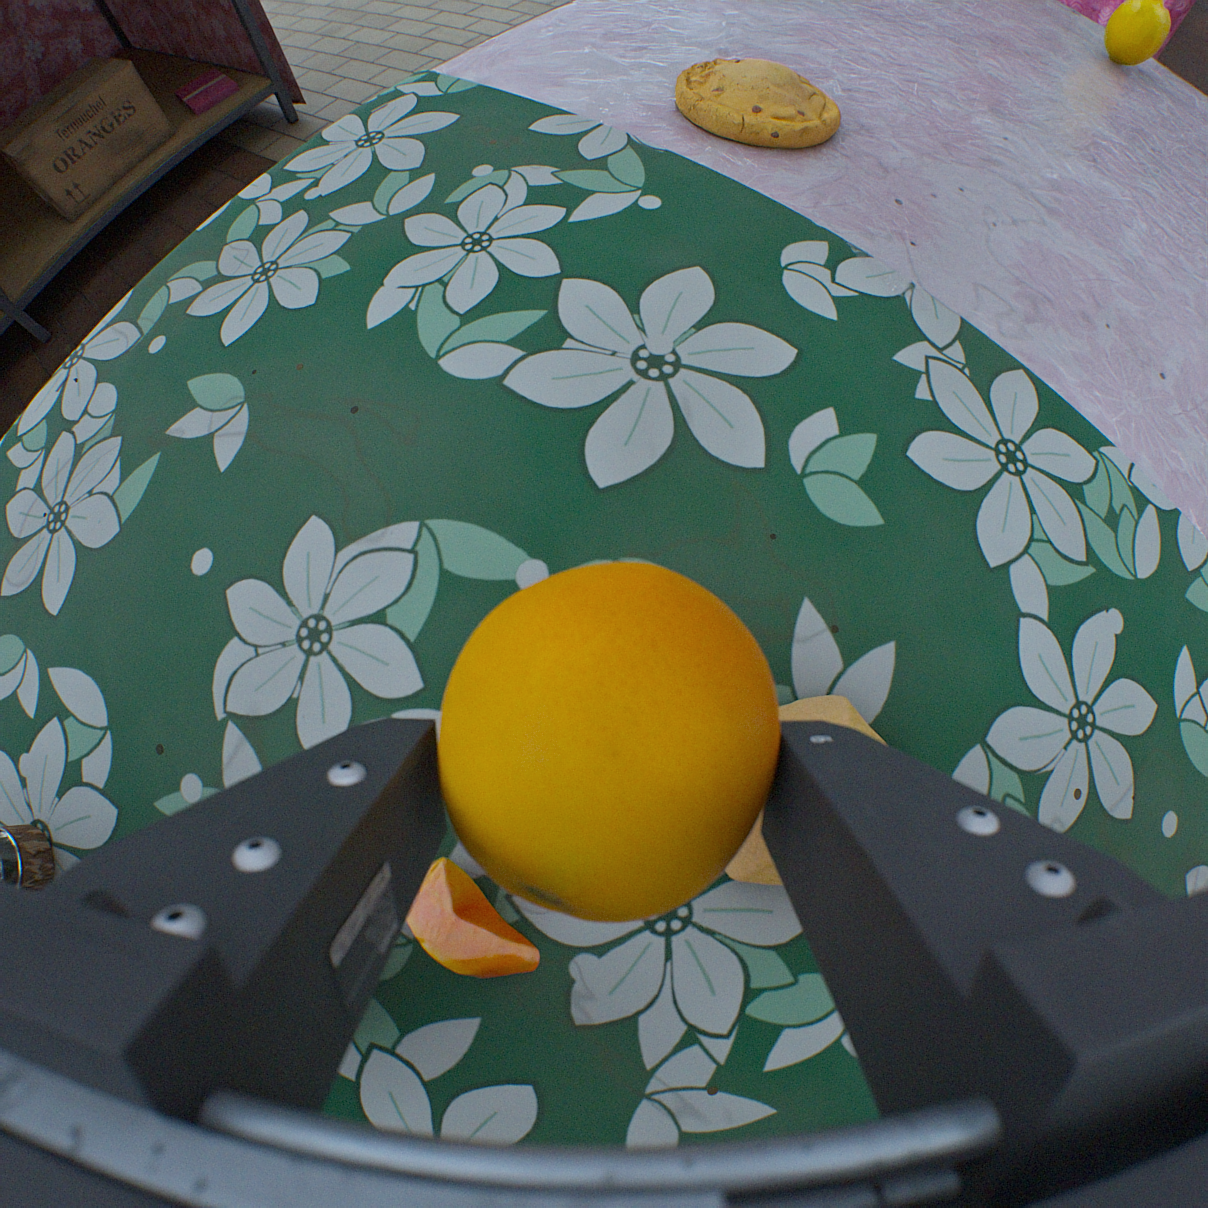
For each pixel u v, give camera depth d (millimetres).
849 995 61
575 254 239
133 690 192
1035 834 62
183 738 188
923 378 224
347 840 66
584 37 302
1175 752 183
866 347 227
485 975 165
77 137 962
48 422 225
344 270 240
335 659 196
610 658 83
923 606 199
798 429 216
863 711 190
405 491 210
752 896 177
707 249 240
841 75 293
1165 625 197
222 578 203
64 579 203
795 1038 163
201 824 64
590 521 206
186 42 1348
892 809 73
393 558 204
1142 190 281
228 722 190
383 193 254
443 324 229
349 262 241
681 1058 163
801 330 229
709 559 203
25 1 1061
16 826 167
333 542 206
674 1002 168
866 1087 156
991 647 196
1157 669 192
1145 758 183
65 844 175
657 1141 154
